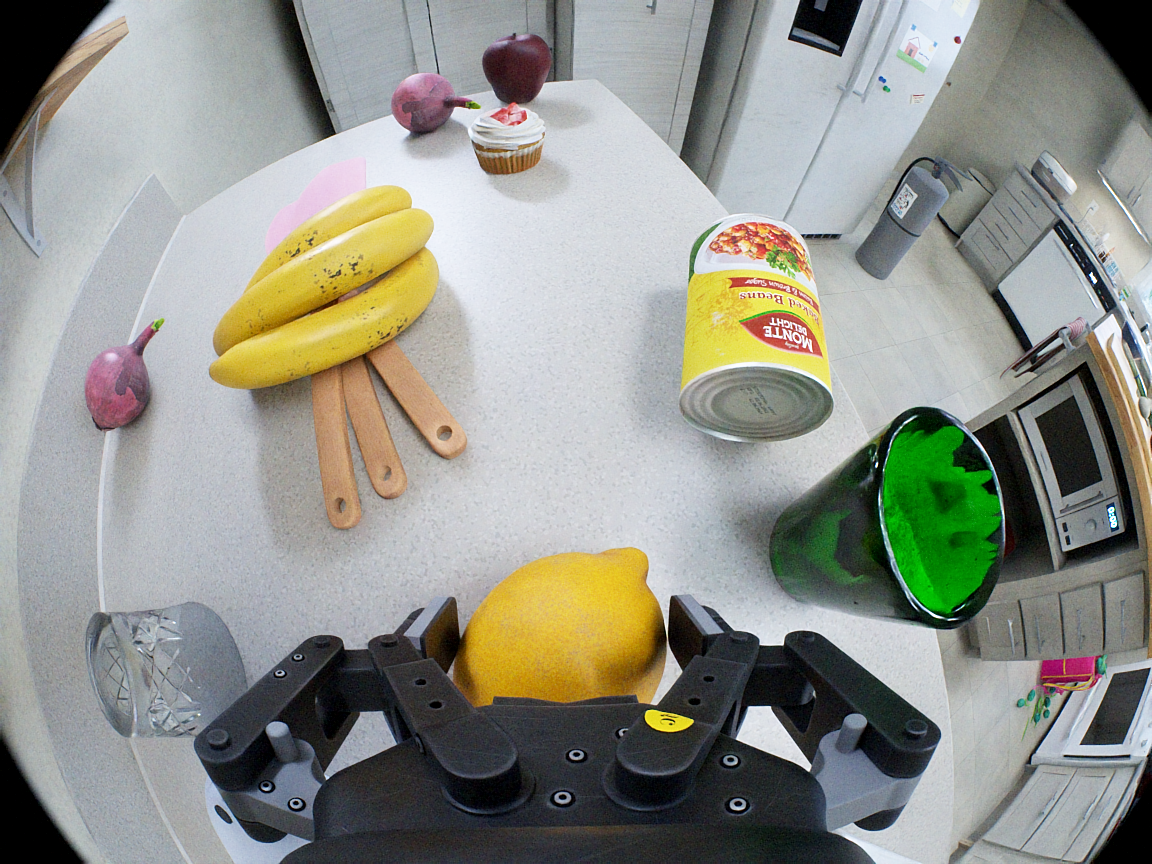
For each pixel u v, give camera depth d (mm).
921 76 625
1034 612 628
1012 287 1441
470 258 255
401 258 193
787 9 501
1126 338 385
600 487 204
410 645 92
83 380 159
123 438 195
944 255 1748
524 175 294
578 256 258
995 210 1329
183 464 193
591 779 50
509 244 261
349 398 204
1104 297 742
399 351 210
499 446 209
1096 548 472
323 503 193
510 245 260
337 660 81
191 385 215
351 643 169
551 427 214
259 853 74
